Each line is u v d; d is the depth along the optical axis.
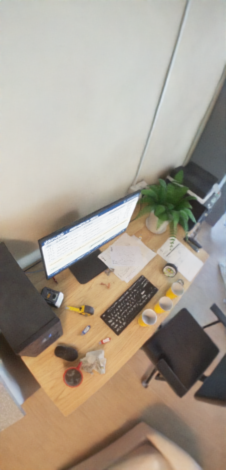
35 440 0.811
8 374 0.614
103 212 0.758
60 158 0.680
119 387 1.170
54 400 0.589
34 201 0.730
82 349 0.757
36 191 0.703
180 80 0.834
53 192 0.775
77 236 0.744
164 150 1.265
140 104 0.772
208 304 1.738
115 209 0.814
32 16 0.291
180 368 0.938
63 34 0.370
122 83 0.622
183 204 1.164
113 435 0.908
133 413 1.035
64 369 0.685
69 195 0.865
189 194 1.286
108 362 0.731
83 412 1.013
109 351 0.766
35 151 0.583
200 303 1.739
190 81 0.899
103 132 0.742
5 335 0.461
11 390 0.517
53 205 0.830
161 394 1.145
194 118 1.268
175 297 0.943
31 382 0.822
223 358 0.878
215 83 1.124
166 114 0.971
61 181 0.766
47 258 0.699
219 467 0.650
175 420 0.993
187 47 0.680
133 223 1.335
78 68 0.474
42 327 0.500
